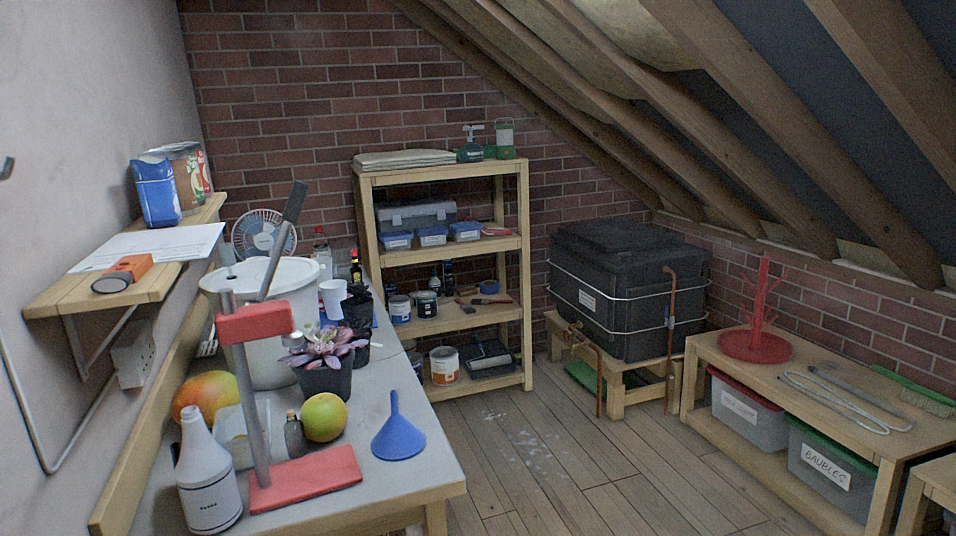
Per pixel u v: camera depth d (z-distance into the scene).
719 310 2.944
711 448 2.440
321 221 2.754
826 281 2.305
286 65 2.503
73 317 0.887
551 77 2.271
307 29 2.488
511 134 2.568
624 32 1.545
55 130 0.927
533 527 2.048
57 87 0.962
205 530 0.901
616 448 2.472
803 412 1.948
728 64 1.380
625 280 2.495
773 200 2.074
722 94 1.701
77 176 0.990
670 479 2.261
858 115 1.390
